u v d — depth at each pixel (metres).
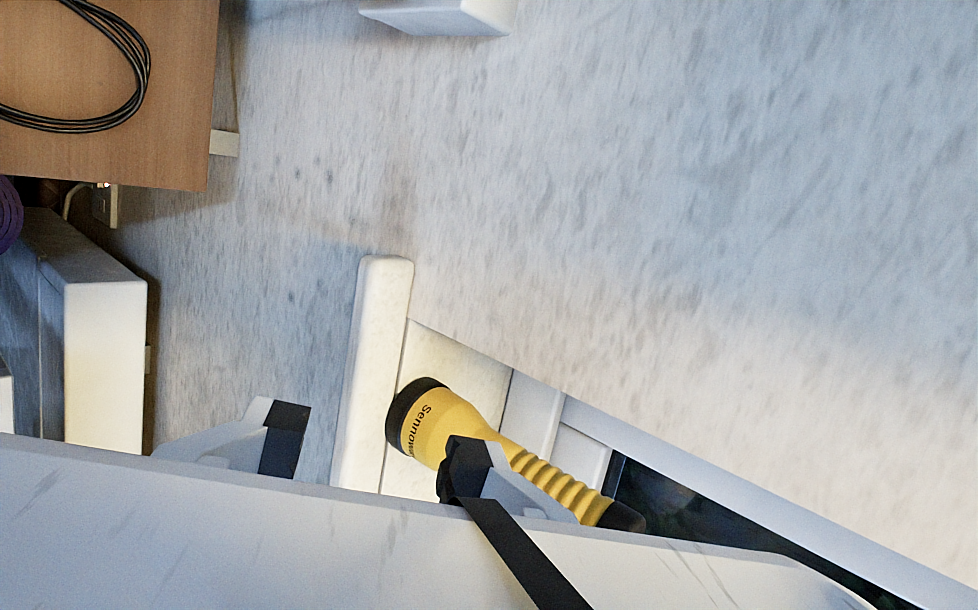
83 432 0.582
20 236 0.658
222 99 0.496
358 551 0.077
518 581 0.082
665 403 0.243
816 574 0.109
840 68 0.193
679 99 0.230
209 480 0.082
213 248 0.528
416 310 0.345
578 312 0.269
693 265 0.231
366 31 0.359
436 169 0.326
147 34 0.372
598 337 0.263
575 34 0.260
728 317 0.223
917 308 0.183
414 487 0.412
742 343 0.221
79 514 0.068
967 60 0.170
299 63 0.412
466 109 0.307
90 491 0.072
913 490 0.187
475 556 0.084
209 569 0.066
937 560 0.184
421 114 0.331
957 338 0.177
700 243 0.229
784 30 0.203
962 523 0.179
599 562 0.092
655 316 0.244
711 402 0.230
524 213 0.286
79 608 0.056
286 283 0.445
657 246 0.241
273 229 0.452
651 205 0.241
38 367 0.632
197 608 0.061
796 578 0.106
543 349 0.284
